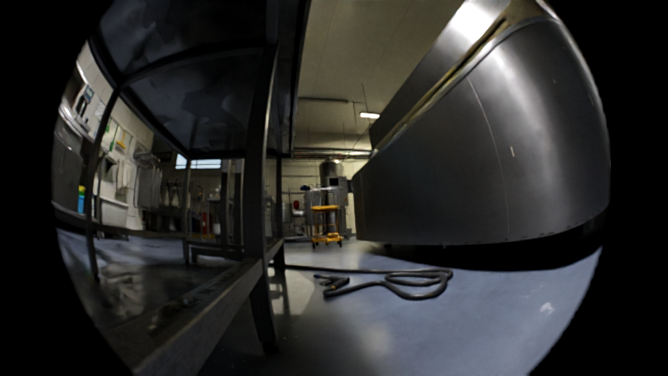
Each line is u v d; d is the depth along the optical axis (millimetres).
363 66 3687
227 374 156
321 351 299
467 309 345
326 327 427
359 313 512
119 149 1380
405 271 922
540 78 257
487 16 677
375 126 3112
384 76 3987
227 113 848
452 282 605
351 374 205
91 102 529
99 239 599
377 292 701
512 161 464
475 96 610
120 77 319
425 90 1782
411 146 1151
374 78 4068
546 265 274
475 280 531
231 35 423
